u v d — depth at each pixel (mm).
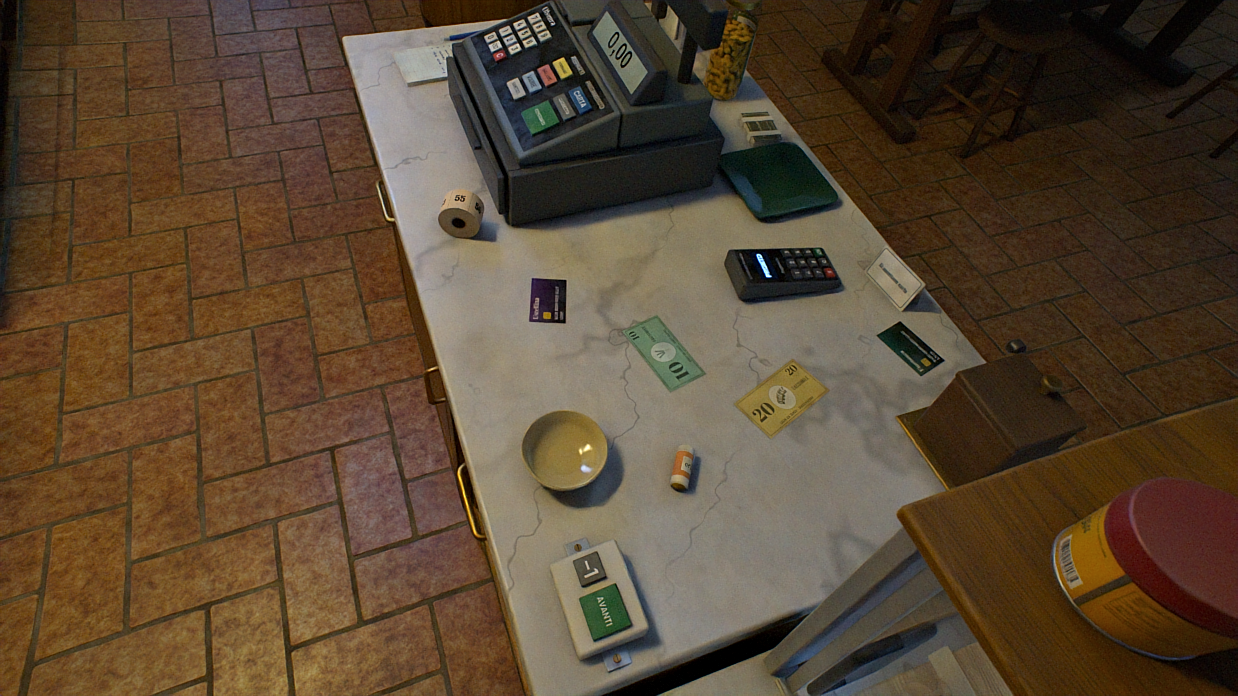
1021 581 478
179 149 2547
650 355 1034
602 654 785
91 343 2043
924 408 1015
